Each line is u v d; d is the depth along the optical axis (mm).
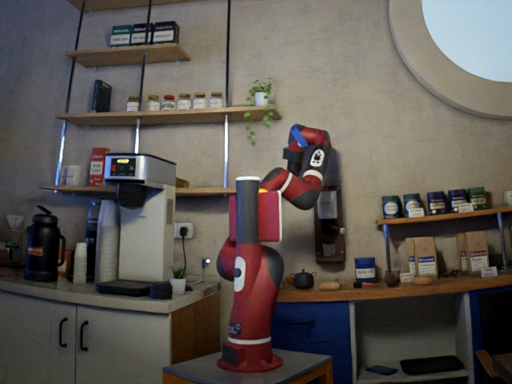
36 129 2731
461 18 2514
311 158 2019
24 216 2307
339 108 2507
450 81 2361
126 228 1973
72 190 2308
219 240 2283
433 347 1865
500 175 2200
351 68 2600
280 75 2649
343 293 1782
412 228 2163
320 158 2002
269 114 2237
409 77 2520
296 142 2183
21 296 1624
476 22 2489
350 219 2234
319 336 1727
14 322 1574
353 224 2221
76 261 1890
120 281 1813
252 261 1349
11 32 3105
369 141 2399
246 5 2892
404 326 1936
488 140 2291
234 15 2874
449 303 1949
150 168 1911
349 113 2486
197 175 2459
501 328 1610
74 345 1512
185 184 2340
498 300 1611
